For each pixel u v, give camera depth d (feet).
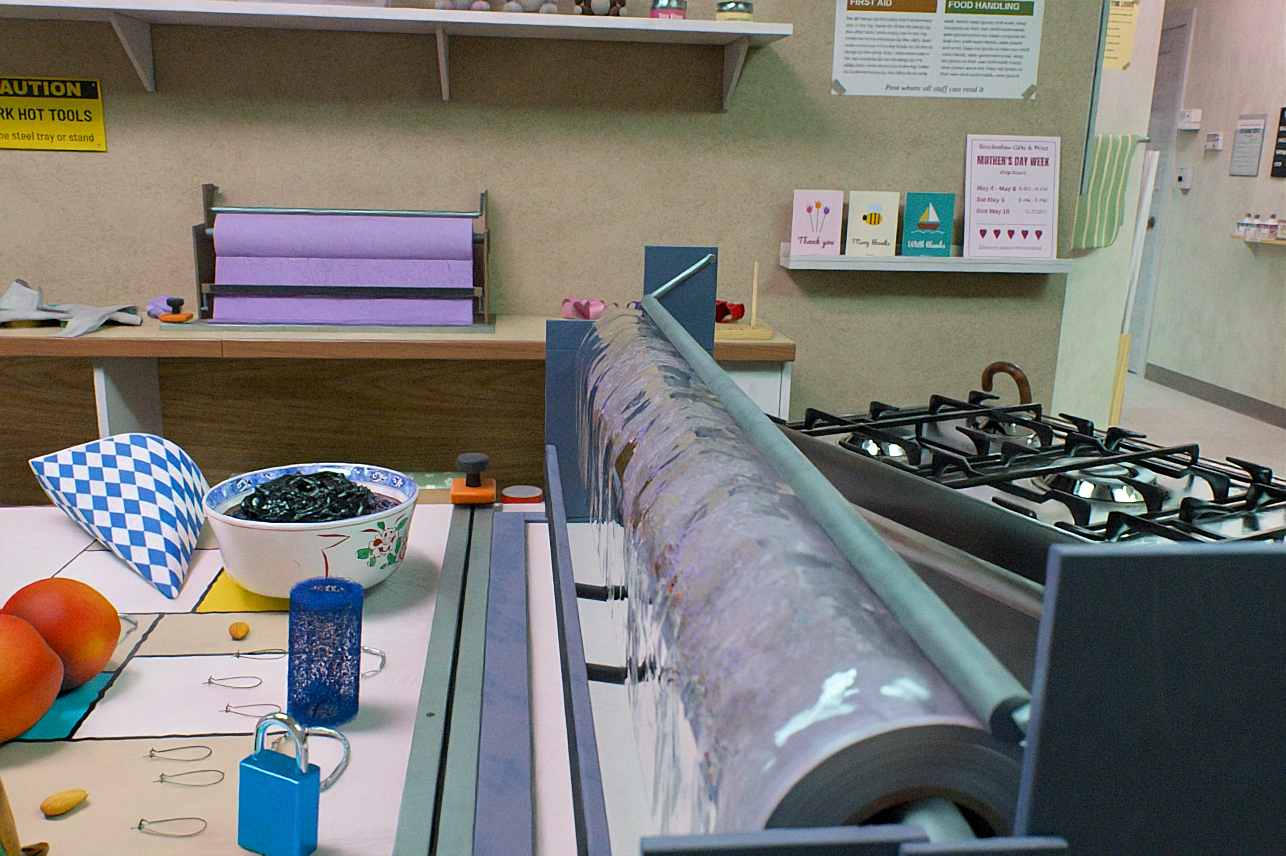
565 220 7.893
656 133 7.810
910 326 8.357
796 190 7.847
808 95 7.856
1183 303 20.939
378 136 7.619
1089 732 0.844
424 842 1.837
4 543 3.254
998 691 0.908
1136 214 15.812
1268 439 17.457
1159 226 21.625
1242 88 19.235
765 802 0.959
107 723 2.259
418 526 3.495
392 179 7.699
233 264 7.311
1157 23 14.841
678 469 1.783
